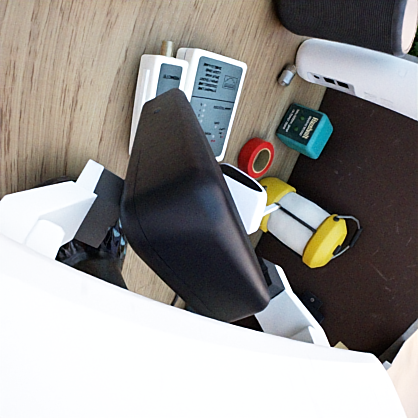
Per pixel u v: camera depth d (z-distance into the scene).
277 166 0.402
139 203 0.053
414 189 0.286
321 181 0.400
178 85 0.188
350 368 0.063
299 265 0.441
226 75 0.210
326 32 0.195
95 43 0.154
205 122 0.226
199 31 0.197
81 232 0.067
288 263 0.459
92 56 0.159
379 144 0.319
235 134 0.301
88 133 0.192
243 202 0.251
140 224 0.053
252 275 0.067
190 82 0.193
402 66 0.190
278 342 0.051
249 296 0.072
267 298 0.079
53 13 0.124
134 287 0.339
